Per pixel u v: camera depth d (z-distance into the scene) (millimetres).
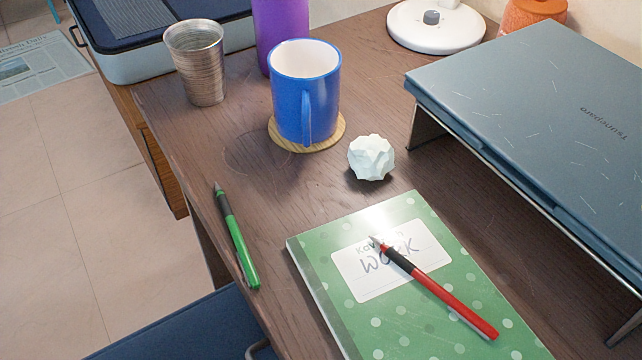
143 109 616
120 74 1183
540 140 436
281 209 505
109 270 1331
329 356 399
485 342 394
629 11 598
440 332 400
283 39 611
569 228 391
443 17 726
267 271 454
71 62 2013
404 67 680
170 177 1313
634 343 406
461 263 446
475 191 522
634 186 398
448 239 464
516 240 478
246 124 597
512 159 420
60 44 2107
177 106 620
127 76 1194
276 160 554
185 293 1283
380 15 779
